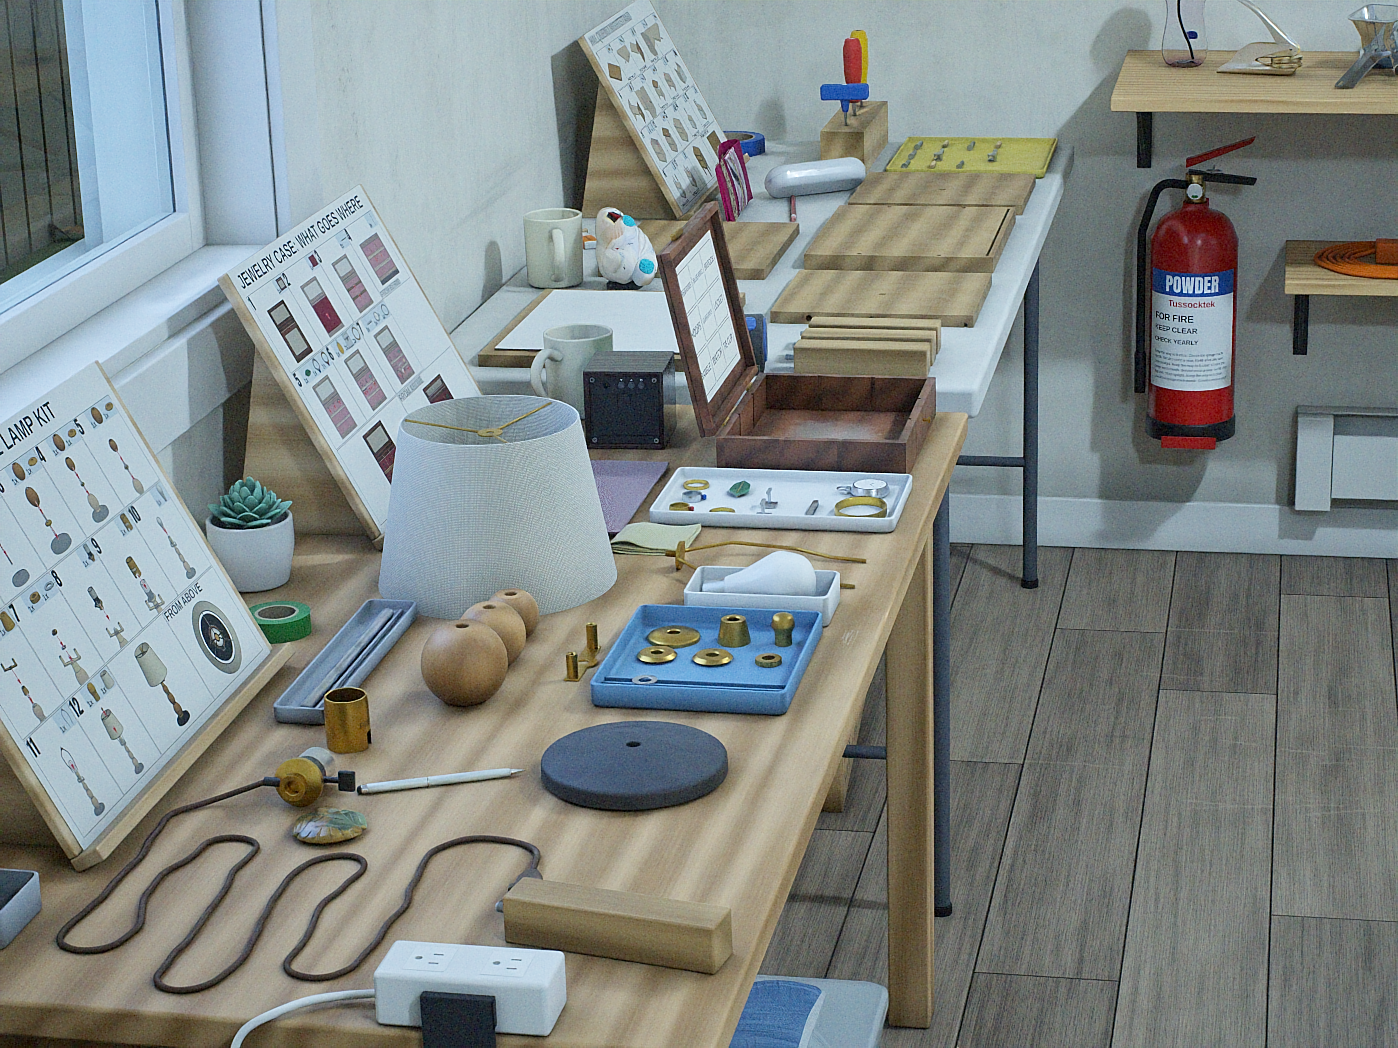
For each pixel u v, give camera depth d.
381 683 2.507
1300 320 4.774
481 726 2.407
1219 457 4.967
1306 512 4.955
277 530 2.728
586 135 4.436
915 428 3.064
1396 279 4.538
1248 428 4.940
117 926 2.065
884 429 3.178
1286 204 4.806
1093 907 3.704
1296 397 4.907
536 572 2.654
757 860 2.141
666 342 3.513
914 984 3.392
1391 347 4.847
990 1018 3.429
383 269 3.143
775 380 3.258
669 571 2.766
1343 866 3.796
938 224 4.084
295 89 3.078
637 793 2.225
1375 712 4.298
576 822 2.216
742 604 2.612
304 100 3.107
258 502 2.736
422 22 3.579
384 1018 1.907
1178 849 3.863
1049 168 4.548
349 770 2.325
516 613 2.530
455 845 2.182
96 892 2.120
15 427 2.328
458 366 3.213
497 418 2.801
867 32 4.854
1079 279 4.916
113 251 2.878
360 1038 1.911
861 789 4.085
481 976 1.889
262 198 3.075
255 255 2.870
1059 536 5.056
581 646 2.580
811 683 2.478
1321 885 3.744
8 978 1.991
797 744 2.350
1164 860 3.832
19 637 2.201
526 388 3.460
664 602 2.683
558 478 2.661
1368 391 4.879
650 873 2.125
